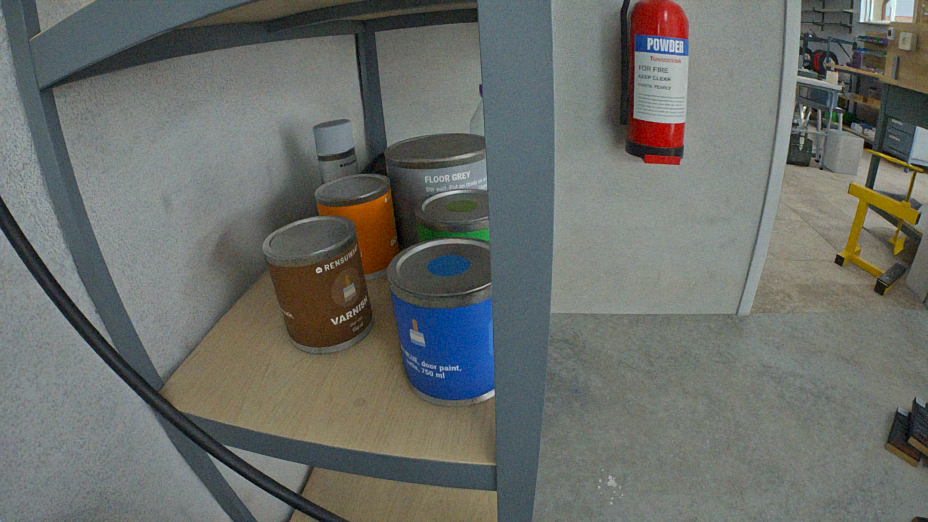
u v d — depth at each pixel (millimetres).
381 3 561
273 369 465
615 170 1152
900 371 923
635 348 1221
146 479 398
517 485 356
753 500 726
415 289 358
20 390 252
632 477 846
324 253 435
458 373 387
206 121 521
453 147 644
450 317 357
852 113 3969
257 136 650
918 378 877
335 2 530
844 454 752
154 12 198
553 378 1149
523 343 275
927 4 2437
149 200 431
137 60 357
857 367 986
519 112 207
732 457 838
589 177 1175
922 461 650
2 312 240
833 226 1846
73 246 307
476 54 1055
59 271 306
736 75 955
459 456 358
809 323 1206
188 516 457
